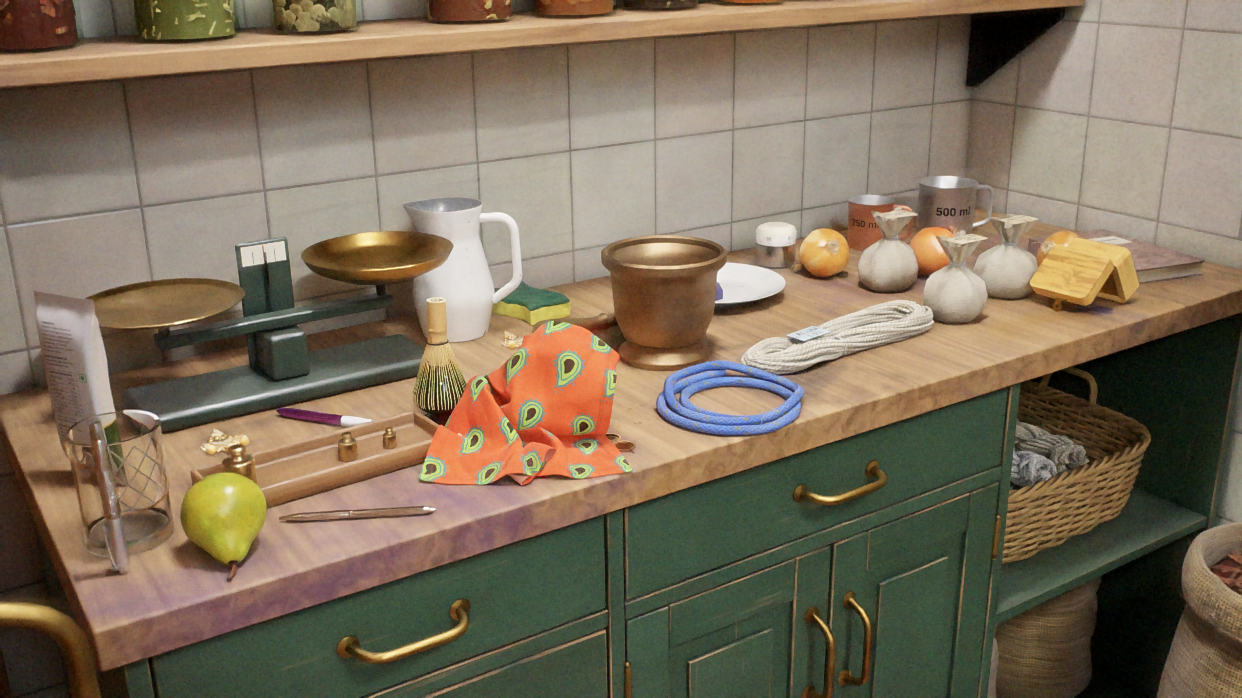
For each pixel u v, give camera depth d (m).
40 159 1.363
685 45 1.807
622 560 1.222
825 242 1.752
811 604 1.405
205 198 1.478
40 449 1.237
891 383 1.379
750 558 1.328
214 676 1.005
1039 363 1.489
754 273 1.754
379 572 1.043
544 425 1.207
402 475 1.168
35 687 1.526
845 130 2.034
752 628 1.371
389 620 1.086
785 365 1.400
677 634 1.296
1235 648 1.538
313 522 1.078
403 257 1.459
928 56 2.094
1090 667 2.026
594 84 1.739
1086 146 2.001
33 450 1.235
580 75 1.722
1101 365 1.999
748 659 1.374
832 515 1.383
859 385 1.375
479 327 1.539
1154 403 1.928
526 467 1.149
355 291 1.621
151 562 1.014
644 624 1.265
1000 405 1.503
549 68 1.691
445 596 1.113
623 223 1.834
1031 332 1.541
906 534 1.469
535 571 1.164
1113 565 1.767
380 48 1.313
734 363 1.398
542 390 1.208
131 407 1.299
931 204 1.936
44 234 1.387
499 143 1.680
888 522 1.446
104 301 1.301
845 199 2.078
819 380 1.391
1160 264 1.751
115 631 0.925
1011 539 1.733
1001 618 1.641
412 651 1.059
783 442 1.276
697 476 1.220
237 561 0.999
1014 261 1.655
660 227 1.875
